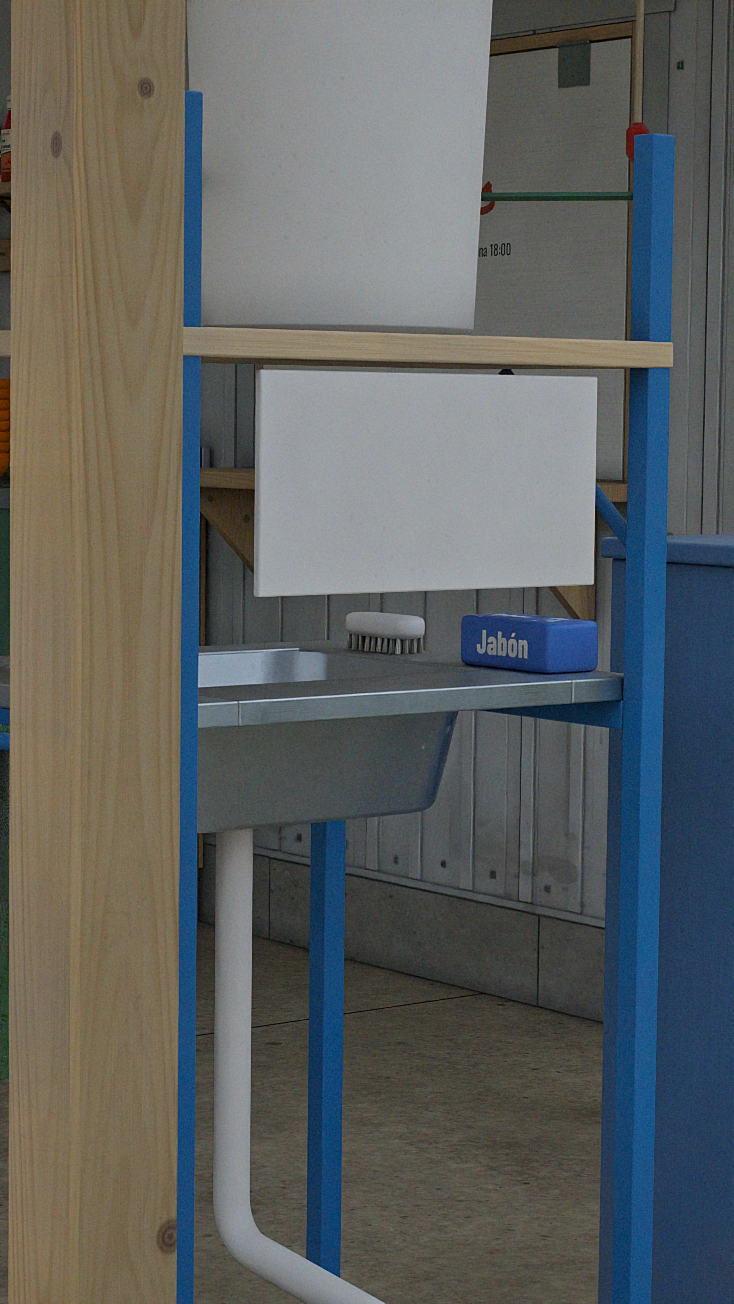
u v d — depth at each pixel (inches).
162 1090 81.64
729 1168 109.63
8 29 257.84
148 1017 81.17
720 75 190.06
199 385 85.32
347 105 89.55
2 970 90.34
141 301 79.33
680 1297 111.99
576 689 96.63
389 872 221.01
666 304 96.46
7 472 246.84
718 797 109.28
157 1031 81.39
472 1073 186.99
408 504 90.51
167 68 79.30
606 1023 114.62
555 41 202.49
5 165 244.38
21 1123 82.04
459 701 93.58
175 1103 81.94
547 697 95.88
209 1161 164.41
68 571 78.95
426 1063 189.68
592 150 200.00
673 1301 112.30
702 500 193.47
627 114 197.17
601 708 98.69
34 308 79.75
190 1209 87.26
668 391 96.80
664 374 96.63
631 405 96.94
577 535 94.90
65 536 79.00
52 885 80.25
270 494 87.26
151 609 80.25
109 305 78.71
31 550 80.38
